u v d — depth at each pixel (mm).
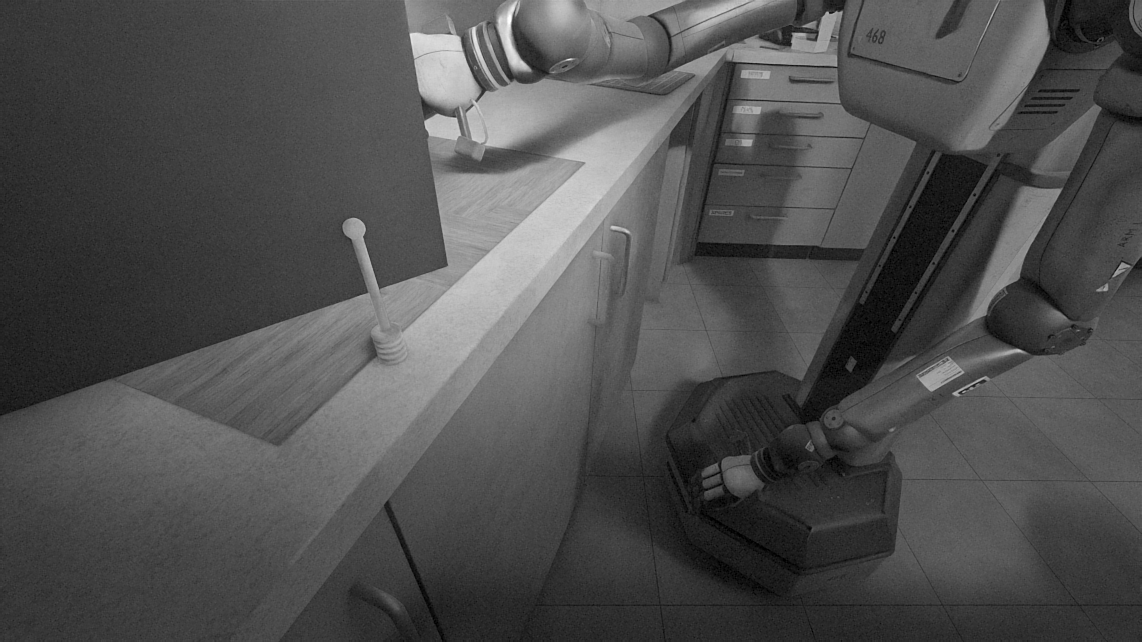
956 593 1086
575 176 637
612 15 2133
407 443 297
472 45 447
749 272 2186
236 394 305
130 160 263
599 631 993
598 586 1064
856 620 1032
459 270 435
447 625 500
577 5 428
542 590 1052
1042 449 1432
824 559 936
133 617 204
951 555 1157
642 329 1813
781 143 1889
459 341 358
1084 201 470
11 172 237
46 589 211
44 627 200
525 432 592
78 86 237
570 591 1053
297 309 367
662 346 1738
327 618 296
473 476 465
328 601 292
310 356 336
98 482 254
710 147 1892
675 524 1190
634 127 837
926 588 1092
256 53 275
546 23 423
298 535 236
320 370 325
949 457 1393
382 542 335
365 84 319
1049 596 1090
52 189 249
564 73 523
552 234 502
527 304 434
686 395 1546
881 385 678
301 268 353
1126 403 1606
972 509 1260
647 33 708
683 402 1521
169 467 263
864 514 957
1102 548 1188
